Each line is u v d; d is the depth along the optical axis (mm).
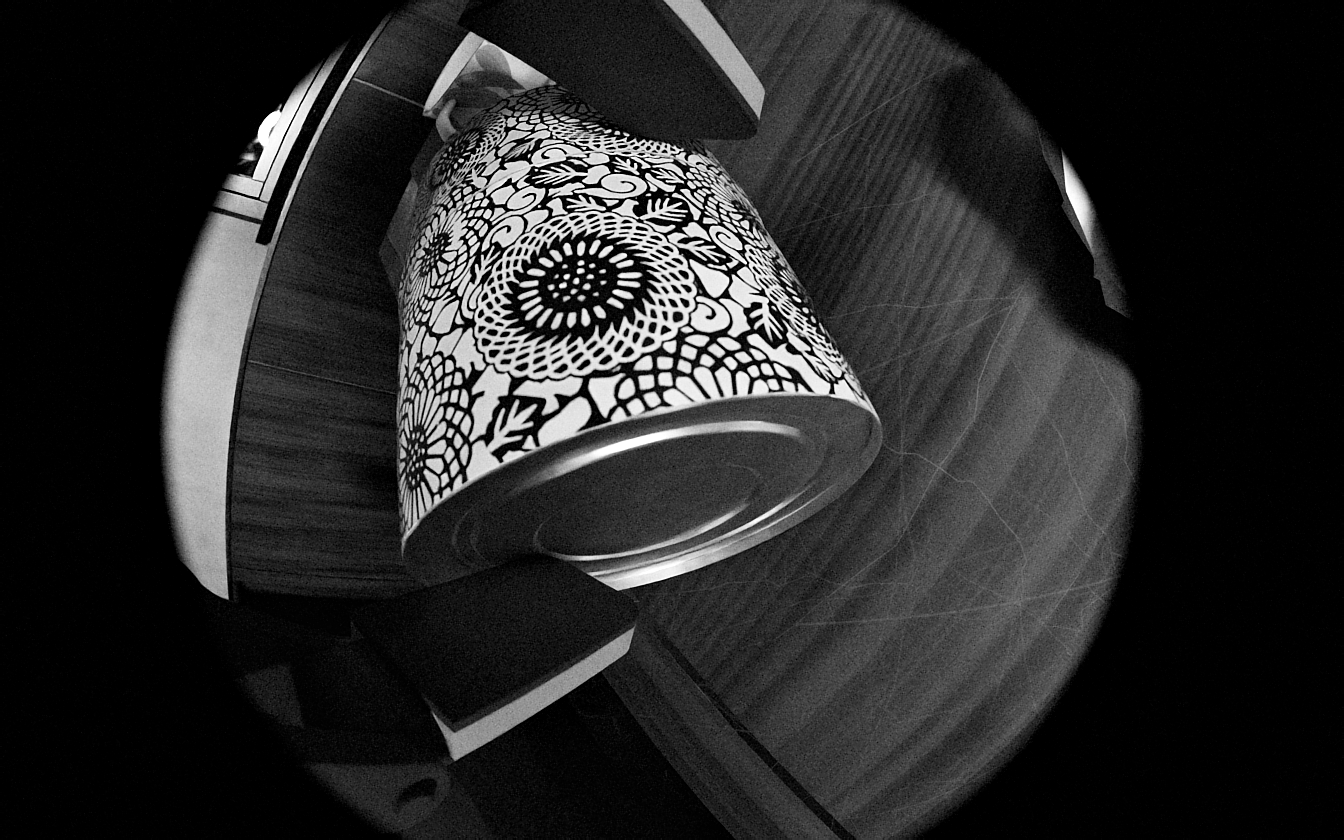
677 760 108
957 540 76
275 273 752
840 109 106
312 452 999
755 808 90
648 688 119
